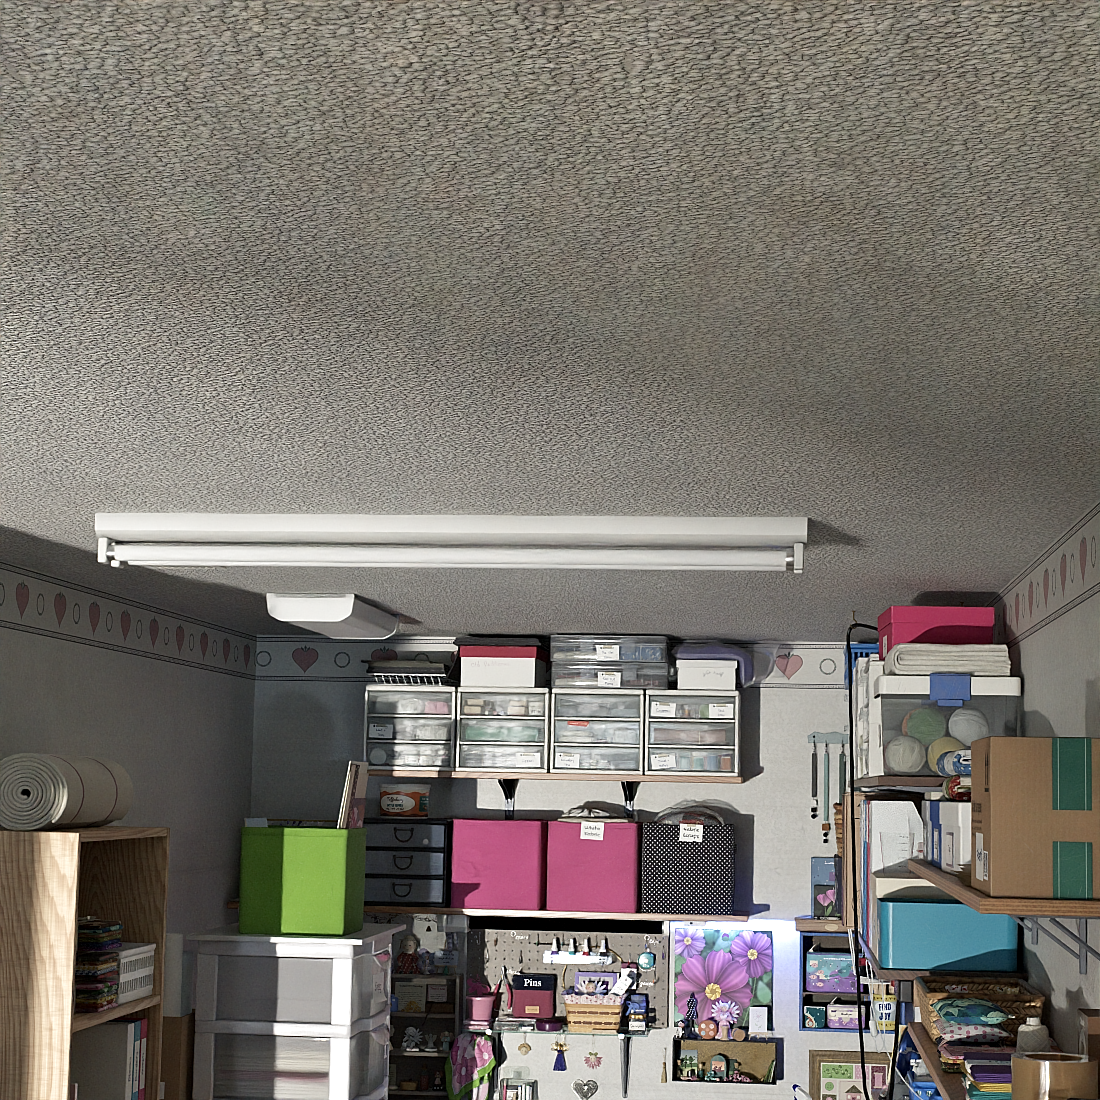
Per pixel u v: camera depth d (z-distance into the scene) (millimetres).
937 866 3754
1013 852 2708
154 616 5716
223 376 2469
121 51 1371
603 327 2165
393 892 6446
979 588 4820
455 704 6459
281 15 1301
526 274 1947
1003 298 2004
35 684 4815
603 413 2663
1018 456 2934
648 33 1319
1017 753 2721
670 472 3148
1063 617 3751
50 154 1602
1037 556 4134
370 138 1546
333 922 5378
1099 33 1304
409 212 1744
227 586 5149
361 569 4673
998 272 1904
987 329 2138
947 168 1591
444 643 6761
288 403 2637
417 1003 6589
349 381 2484
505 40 1337
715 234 1794
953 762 3670
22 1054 4129
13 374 2483
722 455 2978
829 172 1607
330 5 1283
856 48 1338
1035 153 1550
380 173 1634
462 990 6618
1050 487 3223
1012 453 2910
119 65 1398
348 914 5436
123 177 1659
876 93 1424
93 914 4766
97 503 3638
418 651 6767
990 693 4316
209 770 6280
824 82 1404
